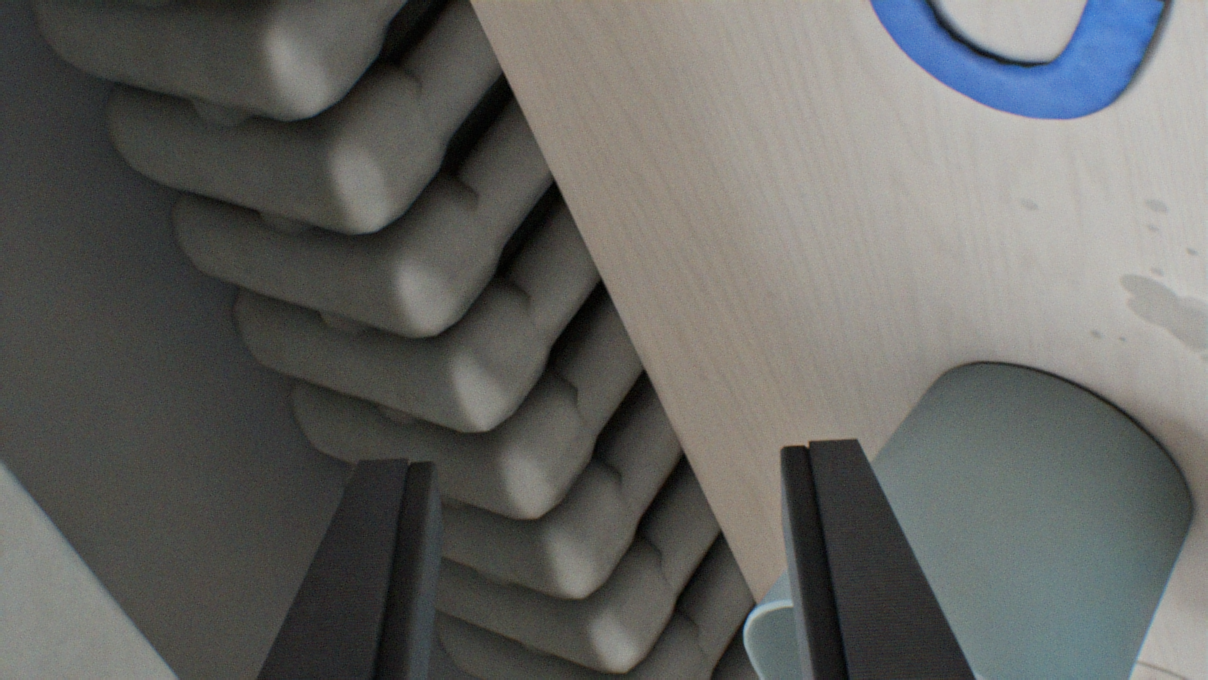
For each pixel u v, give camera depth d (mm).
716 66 494
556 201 815
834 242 521
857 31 459
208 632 844
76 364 765
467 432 724
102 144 753
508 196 692
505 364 709
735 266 552
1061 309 493
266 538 858
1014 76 438
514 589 815
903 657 135
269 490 853
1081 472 498
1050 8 424
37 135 731
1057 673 477
